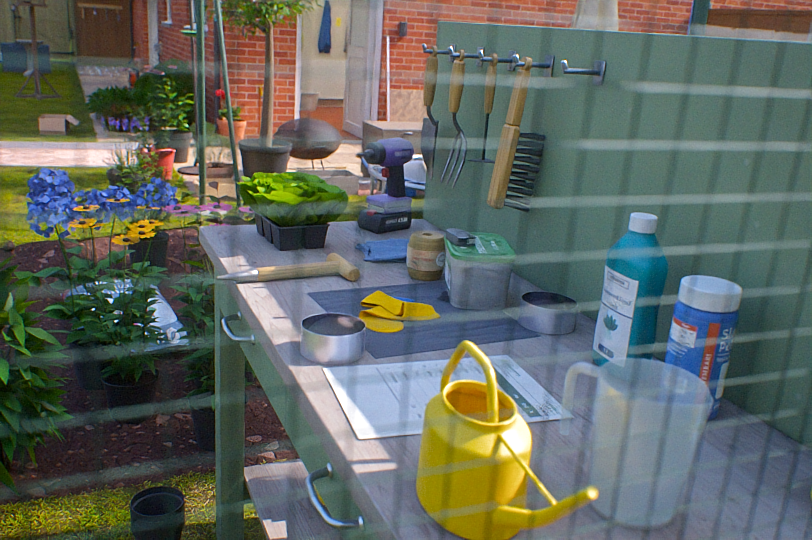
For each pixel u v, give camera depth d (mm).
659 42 1224
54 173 2808
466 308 1434
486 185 1756
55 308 2797
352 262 1663
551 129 1509
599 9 8418
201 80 5094
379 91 9021
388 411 1032
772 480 937
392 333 1295
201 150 5273
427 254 1552
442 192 1963
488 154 1739
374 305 1409
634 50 1279
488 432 772
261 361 1450
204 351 2395
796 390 1029
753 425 1071
